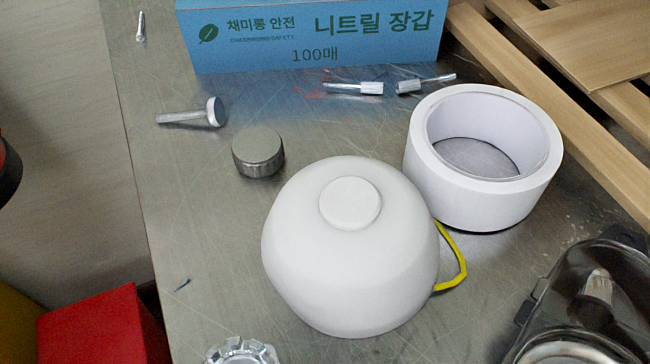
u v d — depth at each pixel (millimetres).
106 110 686
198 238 317
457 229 314
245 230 320
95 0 562
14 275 881
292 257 253
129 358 802
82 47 599
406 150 321
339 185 263
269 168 340
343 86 396
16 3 530
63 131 684
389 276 246
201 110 373
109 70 639
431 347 268
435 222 316
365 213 251
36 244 841
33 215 785
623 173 301
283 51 406
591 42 377
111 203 838
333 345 270
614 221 314
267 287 294
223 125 382
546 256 300
